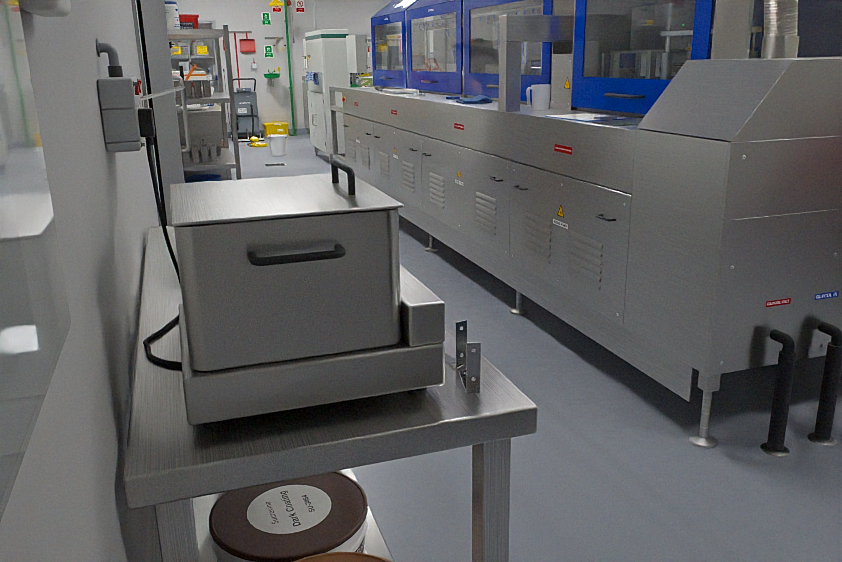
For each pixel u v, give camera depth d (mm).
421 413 911
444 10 5006
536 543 2018
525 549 1994
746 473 2332
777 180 2247
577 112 3446
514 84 3521
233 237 822
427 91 5572
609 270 2855
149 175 2785
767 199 2255
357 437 858
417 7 5528
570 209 3090
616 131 2708
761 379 2996
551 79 3727
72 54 853
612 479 2314
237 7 12259
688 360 2454
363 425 884
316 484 1489
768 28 2443
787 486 2258
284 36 12616
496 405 928
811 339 2474
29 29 592
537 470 2372
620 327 2861
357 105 6390
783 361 2357
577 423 2669
